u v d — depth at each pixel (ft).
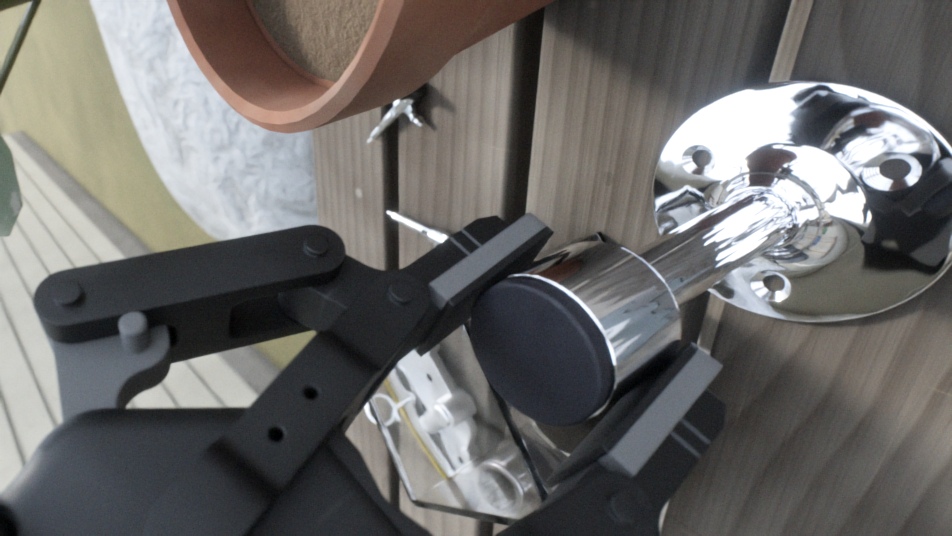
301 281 0.389
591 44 0.666
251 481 0.281
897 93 0.477
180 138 4.611
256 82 0.617
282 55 0.653
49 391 6.633
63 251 9.891
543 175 0.773
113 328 0.360
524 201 0.865
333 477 0.312
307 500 0.303
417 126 0.916
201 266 0.379
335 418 0.311
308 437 0.303
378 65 0.414
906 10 0.461
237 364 6.760
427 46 0.430
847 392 0.567
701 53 0.579
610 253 0.401
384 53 0.405
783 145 0.538
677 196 0.629
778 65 1.481
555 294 0.367
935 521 0.547
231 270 0.380
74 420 0.317
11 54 0.449
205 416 0.326
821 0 0.497
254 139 4.184
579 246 0.420
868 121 0.488
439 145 0.912
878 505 0.577
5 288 8.874
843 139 0.504
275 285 0.382
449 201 0.932
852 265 0.525
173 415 0.324
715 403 0.383
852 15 0.485
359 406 0.378
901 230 0.493
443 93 0.873
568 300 0.363
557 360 0.374
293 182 4.268
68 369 0.352
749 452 0.660
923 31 0.457
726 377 0.655
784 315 0.581
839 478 0.596
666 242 0.462
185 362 6.935
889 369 0.536
